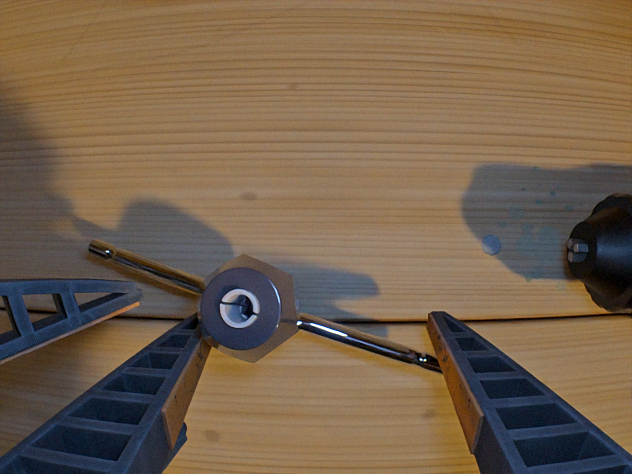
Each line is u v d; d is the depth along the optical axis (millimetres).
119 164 179
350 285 168
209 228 173
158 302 169
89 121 183
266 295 108
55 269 172
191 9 192
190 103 183
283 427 159
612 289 128
